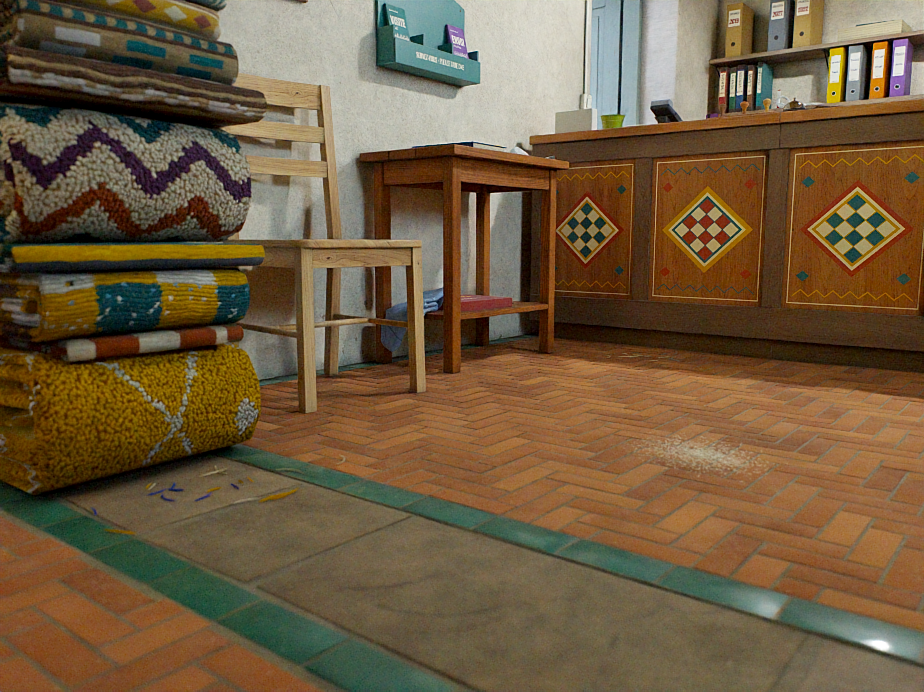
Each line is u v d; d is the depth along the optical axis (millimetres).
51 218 1306
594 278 3389
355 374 2618
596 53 5095
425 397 2244
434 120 3067
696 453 1659
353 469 1542
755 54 4857
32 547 1153
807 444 1739
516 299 3631
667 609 964
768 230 2895
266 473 1517
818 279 2818
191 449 1549
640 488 1432
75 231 1364
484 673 821
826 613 955
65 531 1215
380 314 2810
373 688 793
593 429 1877
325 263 2049
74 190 1305
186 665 838
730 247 3004
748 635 901
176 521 1265
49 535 1202
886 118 2615
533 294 3581
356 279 2811
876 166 2663
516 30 3444
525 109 3554
